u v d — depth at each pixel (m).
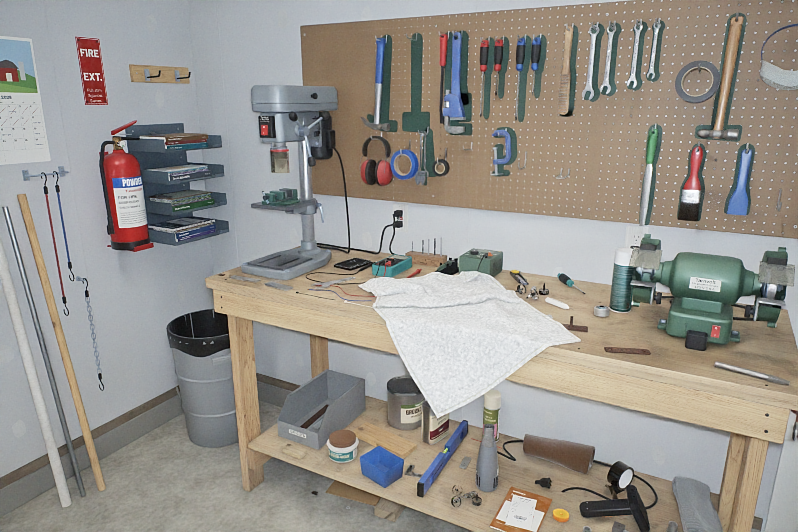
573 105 1.904
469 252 2.108
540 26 1.893
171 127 2.634
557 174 1.985
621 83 1.819
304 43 2.347
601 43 1.818
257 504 2.255
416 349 1.656
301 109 2.039
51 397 2.313
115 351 2.540
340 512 2.210
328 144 2.232
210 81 2.672
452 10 2.045
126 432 2.630
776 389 1.273
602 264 2.011
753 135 1.684
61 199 2.240
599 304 1.802
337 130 2.374
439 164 2.121
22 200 2.087
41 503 2.263
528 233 2.113
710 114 1.723
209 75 2.666
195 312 2.735
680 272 1.516
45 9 2.093
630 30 1.770
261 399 3.022
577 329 1.592
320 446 2.233
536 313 1.715
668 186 1.826
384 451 2.113
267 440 2.289
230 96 2.638
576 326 1.612
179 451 2.595
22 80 2.056
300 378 2.867
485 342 1.574
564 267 2.079
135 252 2.561
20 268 2.097
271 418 2.862
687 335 1.474
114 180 2.277
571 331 1.593
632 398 1.426
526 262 2.144
